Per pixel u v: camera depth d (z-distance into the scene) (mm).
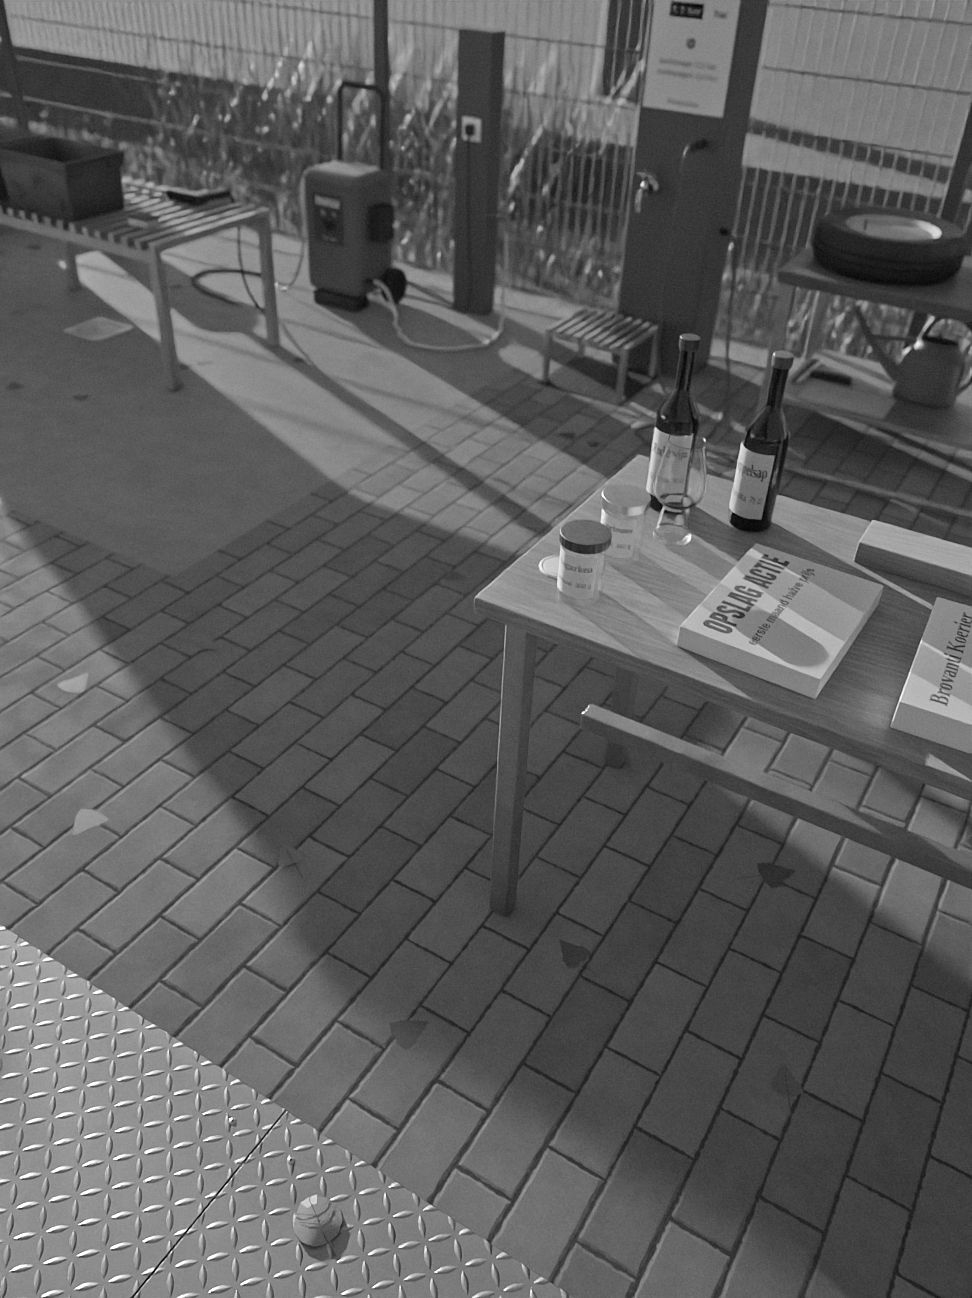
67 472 3433
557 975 1960
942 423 3578
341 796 2308
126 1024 1843
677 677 1508
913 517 3419
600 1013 1899
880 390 3786
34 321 4485
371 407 3928
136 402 3881
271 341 4354
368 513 3298
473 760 2417
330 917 2045
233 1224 1583
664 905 2102
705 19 3565
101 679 2596
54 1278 1514
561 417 3924
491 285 4738
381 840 2210
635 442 3780
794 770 2433
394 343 4449
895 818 2322
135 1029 1836
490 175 4431
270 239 4132
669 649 1548
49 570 2971
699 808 2322
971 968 2010
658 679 1528
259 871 2130
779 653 1491
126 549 3075
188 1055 1801
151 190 4169
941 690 1421
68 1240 1556
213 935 2001
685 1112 1754
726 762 1938
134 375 4075
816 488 3553
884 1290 1546
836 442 3847
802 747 2498
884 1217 1630
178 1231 1572
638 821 2283
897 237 3464
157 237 3739
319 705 2550
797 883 2161
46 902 2047
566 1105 1756
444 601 2926
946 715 1379
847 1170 1687
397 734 2477
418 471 3536
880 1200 1651
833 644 1514
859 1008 1929
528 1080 1789
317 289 4774
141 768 2353
